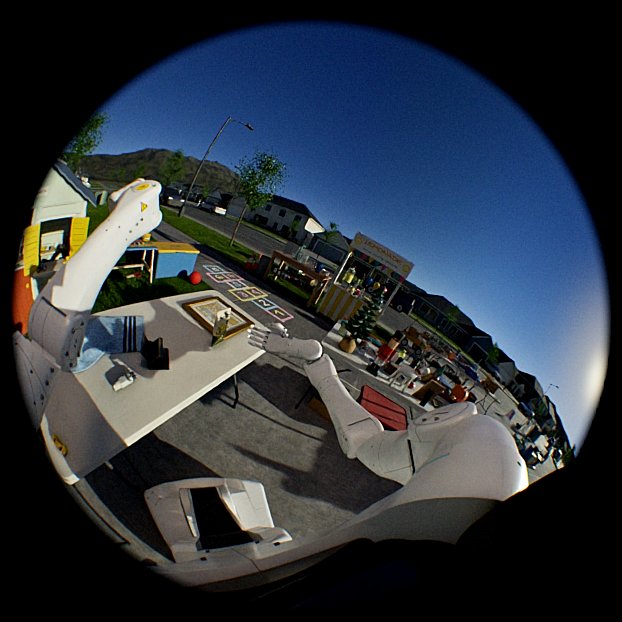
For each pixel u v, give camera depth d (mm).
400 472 163
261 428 1173
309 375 575
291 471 952
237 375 1515
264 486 778
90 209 2359
